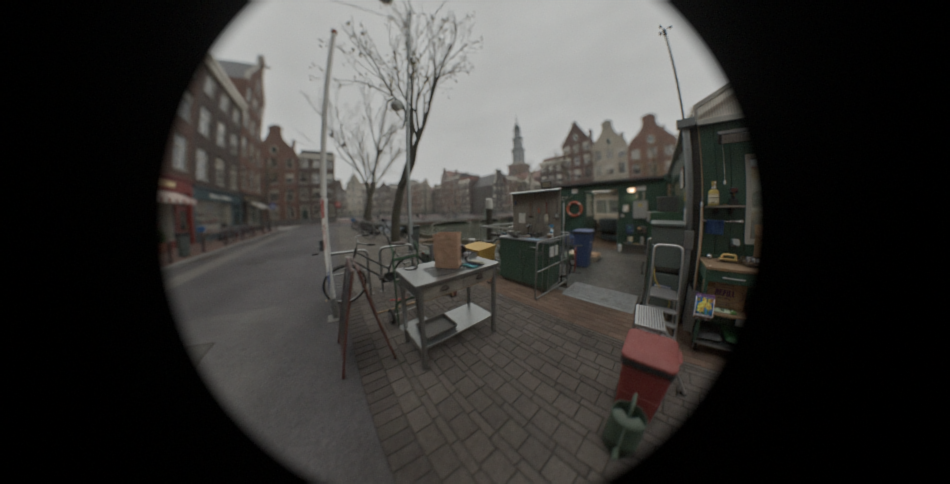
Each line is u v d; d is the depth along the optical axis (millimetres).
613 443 686
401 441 870
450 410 1098
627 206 5057
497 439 881
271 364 1318
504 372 1426
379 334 1974
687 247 1552
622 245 5221
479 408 1107
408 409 1097
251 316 2017
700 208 1494
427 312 2493
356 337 1894
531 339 1833
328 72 2048
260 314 2102
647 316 1240
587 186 6029
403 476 676
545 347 1686
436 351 1723
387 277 3025
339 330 1697
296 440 761
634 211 4811
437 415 1059
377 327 2107
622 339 1606
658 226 1793
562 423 928
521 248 3255
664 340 918
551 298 2716
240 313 2037
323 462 679
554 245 2729
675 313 1321
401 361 1575
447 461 765
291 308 2377
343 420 958
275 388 1089
